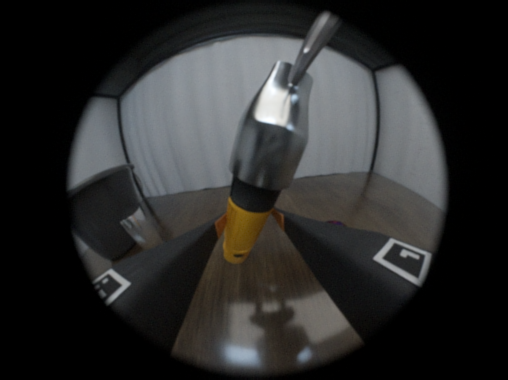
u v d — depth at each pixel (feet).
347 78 0.771
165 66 0.537
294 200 1.062
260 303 0.290
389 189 0.844
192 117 1.127
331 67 0.732
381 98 0.708
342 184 1.246
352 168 1.680
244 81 0.929
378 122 1.039
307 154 1.514
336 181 1.365
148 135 1.072
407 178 0.687
